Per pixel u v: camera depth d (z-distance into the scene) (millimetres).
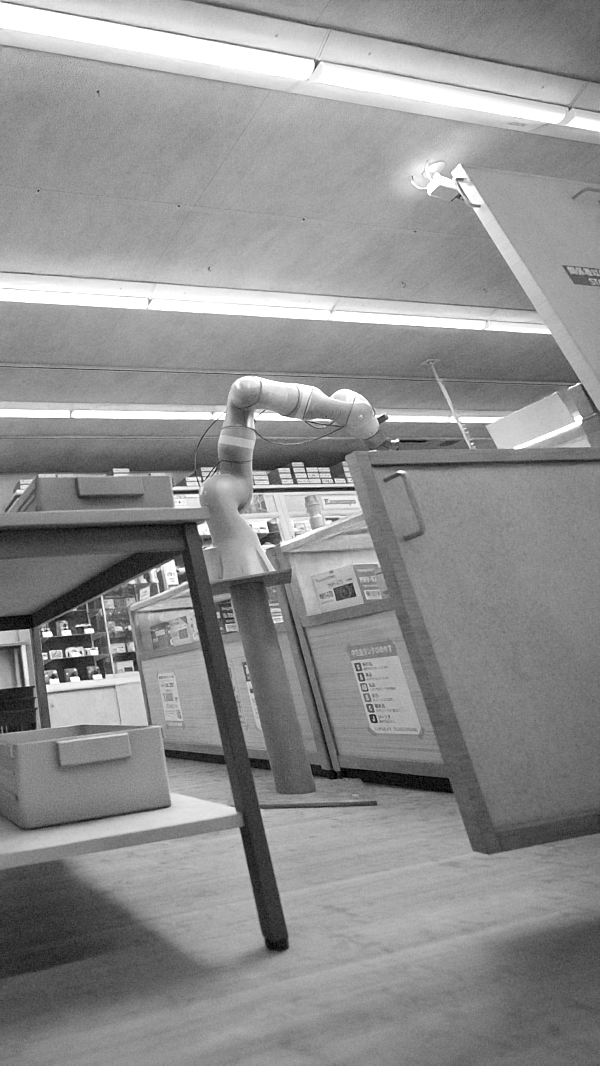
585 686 1102
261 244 3133
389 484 1182
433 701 1031
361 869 1254
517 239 1653
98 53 2086
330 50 2152
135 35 1992
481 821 964
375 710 2094
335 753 2261
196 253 3148
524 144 2683
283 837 1560
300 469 6117
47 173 2569
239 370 4400
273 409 2327
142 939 1023
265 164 2643
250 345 4082
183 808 1085
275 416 5087
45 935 1085
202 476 5825
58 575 1538
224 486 2357
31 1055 724
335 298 3642
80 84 2208
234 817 993
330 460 6526
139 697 4928
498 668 1081
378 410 5318
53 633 5386
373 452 1191
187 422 5186
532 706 1067
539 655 1107
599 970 778
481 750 1018
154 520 1126
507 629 1114
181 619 3472
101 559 1406
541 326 4119
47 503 1157
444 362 4610
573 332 1517
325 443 6015
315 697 2354
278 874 1278
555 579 1176
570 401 5617
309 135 2522
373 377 4693
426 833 1461
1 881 1440
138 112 2340
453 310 3885
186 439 5497
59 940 1056
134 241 3016
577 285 1617
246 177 2701
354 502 6144
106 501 1188
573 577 1187
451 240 3257
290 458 6334
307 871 1278
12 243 2942
